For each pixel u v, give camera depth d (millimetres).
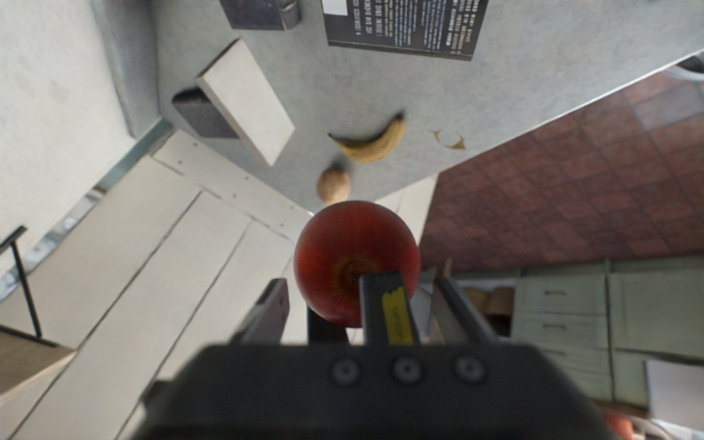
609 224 1596
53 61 369
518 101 358
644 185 1320
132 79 510
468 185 1746
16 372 361
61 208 601
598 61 294
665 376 1346
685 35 255
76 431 579
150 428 57
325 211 159
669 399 1298
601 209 1526
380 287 128
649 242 1597
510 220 1877
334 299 144
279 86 484
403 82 394
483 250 2315
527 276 2252
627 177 1316
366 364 69
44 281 600
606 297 1726
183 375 68
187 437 56
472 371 65
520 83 339
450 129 430
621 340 1553
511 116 378
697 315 1386
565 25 279
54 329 593
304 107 504
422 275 2989
